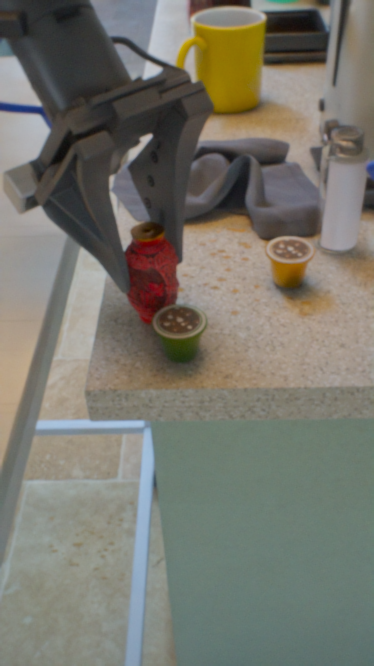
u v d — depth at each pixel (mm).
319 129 685
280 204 591
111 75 380
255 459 463
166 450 458
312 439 449
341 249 523
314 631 630
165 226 448
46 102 388
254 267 519
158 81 368
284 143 647
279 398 423
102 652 1191
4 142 676
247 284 502
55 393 1702
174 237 444
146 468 1255
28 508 1434
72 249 552
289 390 418
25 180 463
